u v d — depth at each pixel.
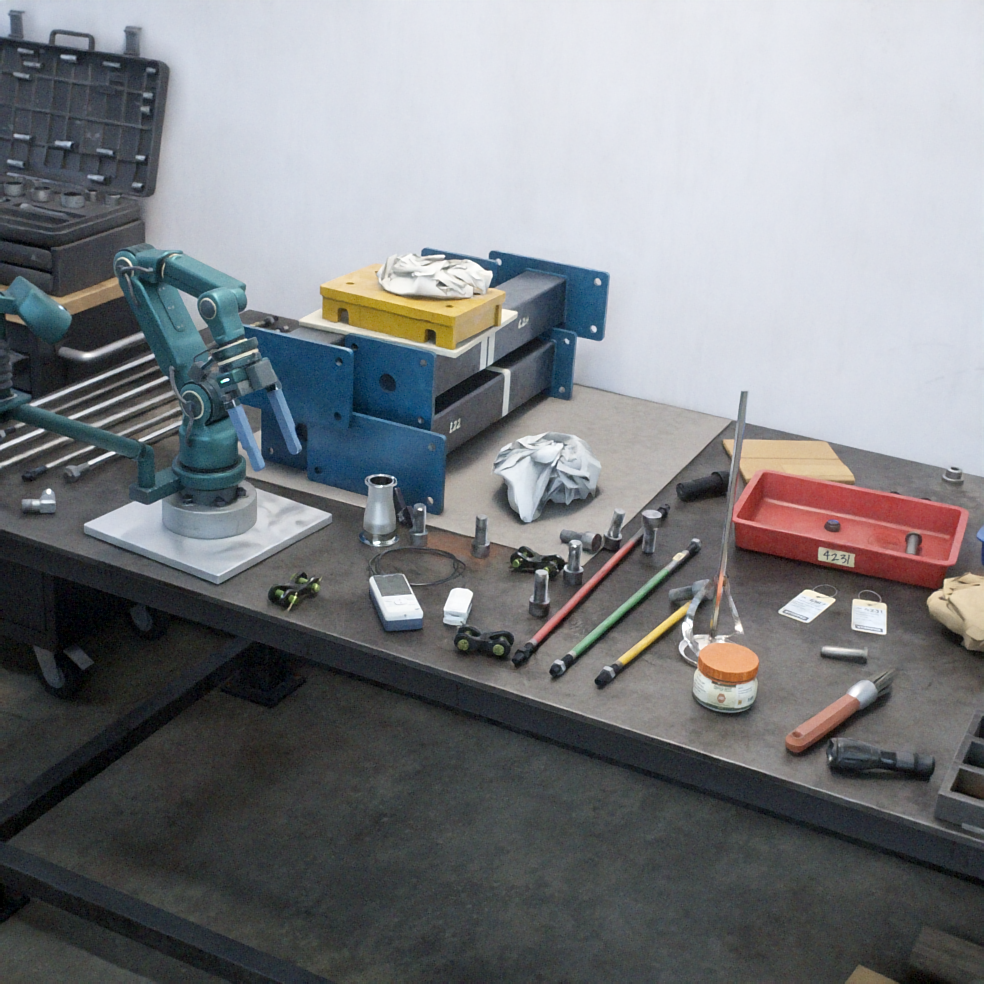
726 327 3.096
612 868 3.226
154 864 3.151
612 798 3.449
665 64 2.974
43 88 3.615
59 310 2.019
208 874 3.132
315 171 3.411
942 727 2.097
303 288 3.529
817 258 2.966
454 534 2.545
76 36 3.545
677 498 2.727
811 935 3.071
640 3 2.956
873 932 3.091
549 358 3.077
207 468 2.422
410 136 3.275
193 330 2.426
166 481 2.413
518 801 3.419
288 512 2.544
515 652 2.188
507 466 2.593
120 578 2.402
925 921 3.130
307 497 2.641
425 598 2.341
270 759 3.508
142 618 3.909
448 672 2.155
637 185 3.082
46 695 3.692
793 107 2.891
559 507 2.655
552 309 3.059
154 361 3.195
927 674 2.223
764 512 2.686
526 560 2.431
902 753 1.981
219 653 3.592
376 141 3.316
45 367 3.293
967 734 2.018
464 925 3.038
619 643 2.252
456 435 2.779
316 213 3.446
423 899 3.101
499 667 2.171
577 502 2.678
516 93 3.133
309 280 3.514
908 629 2.342
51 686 3.674
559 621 2.283
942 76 2.753
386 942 2.981
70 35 3.550
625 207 3.109
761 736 2.051
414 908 3.075
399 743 3.596
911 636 2.322
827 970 2.982
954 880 3.256
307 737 3.596
